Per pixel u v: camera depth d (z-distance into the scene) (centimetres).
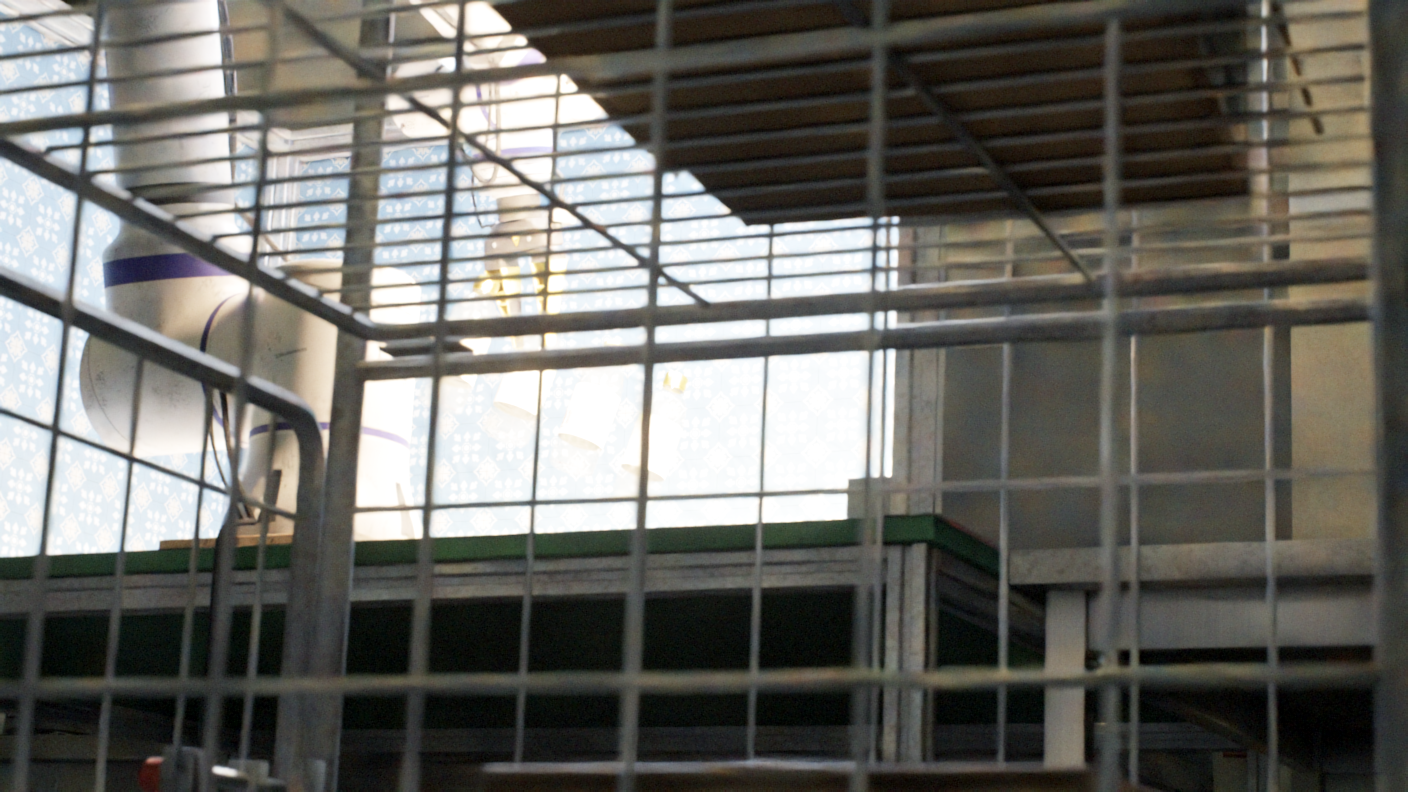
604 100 136.3
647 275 84.5
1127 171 132.9
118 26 261.9
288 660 161.4
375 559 234.6
